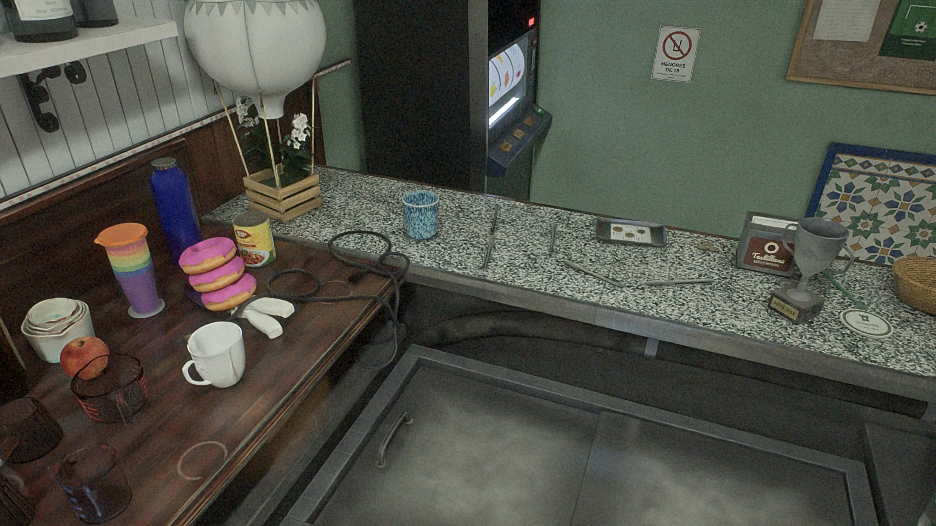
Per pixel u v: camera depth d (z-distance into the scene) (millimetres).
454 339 1425
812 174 2330
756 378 1189
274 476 1030
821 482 1115
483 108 1910
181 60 1353
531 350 1440
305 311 1178
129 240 1063
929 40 1990
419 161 2092
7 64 864
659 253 1388
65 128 1129
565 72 2477
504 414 1269
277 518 1048
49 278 1137
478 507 1075
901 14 1983
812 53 2126
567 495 1100
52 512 789
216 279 1095
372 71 1987
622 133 2516
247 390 989
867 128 2188
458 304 1451
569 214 1550
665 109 2407
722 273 1318
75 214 1161
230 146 1550
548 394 1303
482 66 1844
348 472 1136
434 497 1091
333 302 1206
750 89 2262
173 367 1033
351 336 1151
